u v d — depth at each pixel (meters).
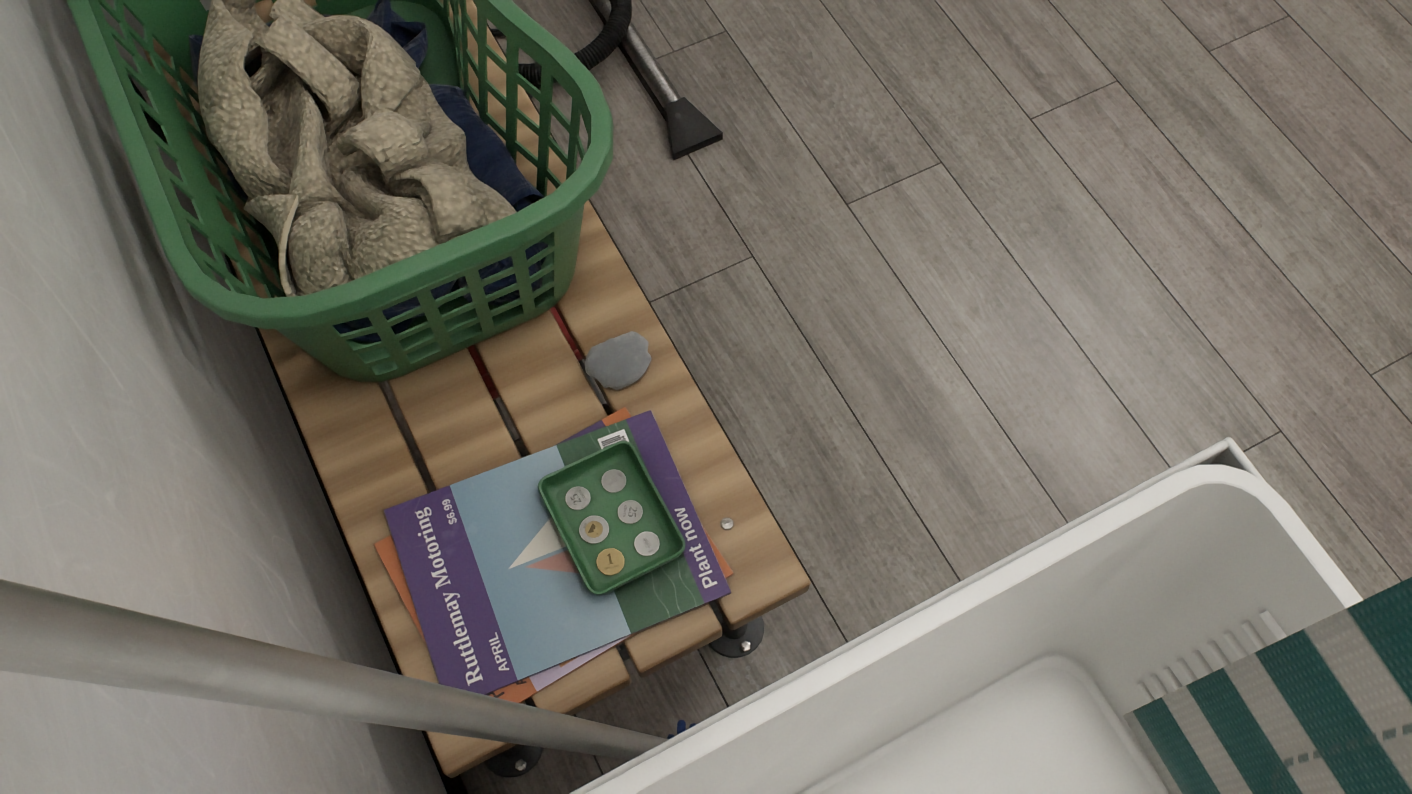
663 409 1.142
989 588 0.627
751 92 1.886
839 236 1.769
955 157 1.838
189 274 0.933
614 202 1.788
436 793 1.246
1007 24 1.960
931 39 1.943
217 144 1.137
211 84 1.145
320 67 1.146
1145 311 1.722
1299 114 1.889
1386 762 0.132
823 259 1.750
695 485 1.108
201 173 1.104
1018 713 0.923
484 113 1.205
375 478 1.105
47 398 0.639
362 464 1.111
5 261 0.679
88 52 1.032
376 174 1.153
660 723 1.450
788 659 1.488
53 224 0.820
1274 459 1.623
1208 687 0.165
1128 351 1.692
